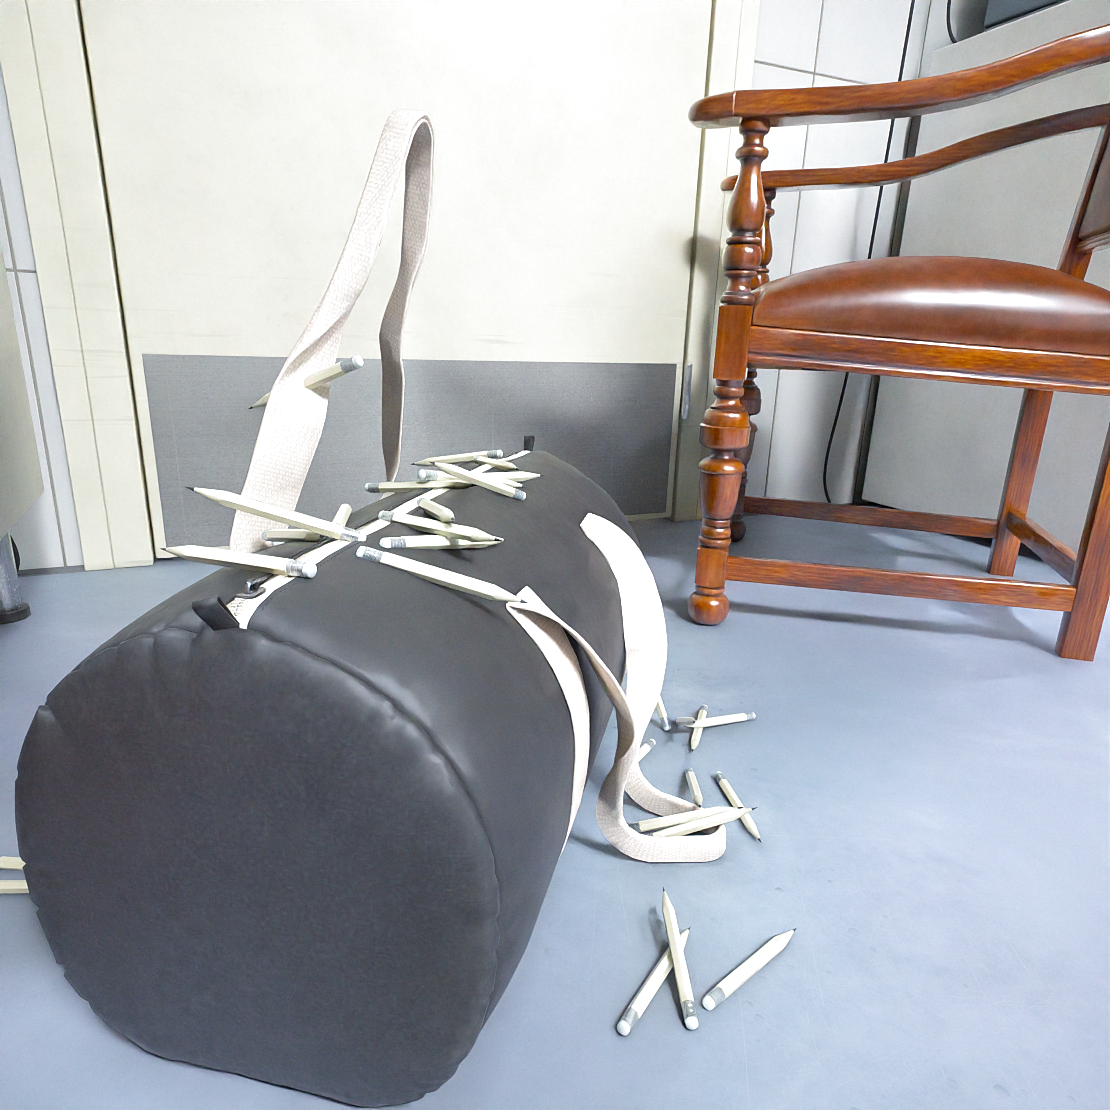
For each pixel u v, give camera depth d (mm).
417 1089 344
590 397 1346
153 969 355
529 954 453
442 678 327
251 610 318
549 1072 383
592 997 426
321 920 323
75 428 1038
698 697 777
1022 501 1183
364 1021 334
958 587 911
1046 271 838
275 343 1115
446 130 1132
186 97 995
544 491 601
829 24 1342
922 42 1430
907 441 1514
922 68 1446
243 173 1043
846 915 493
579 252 1267
